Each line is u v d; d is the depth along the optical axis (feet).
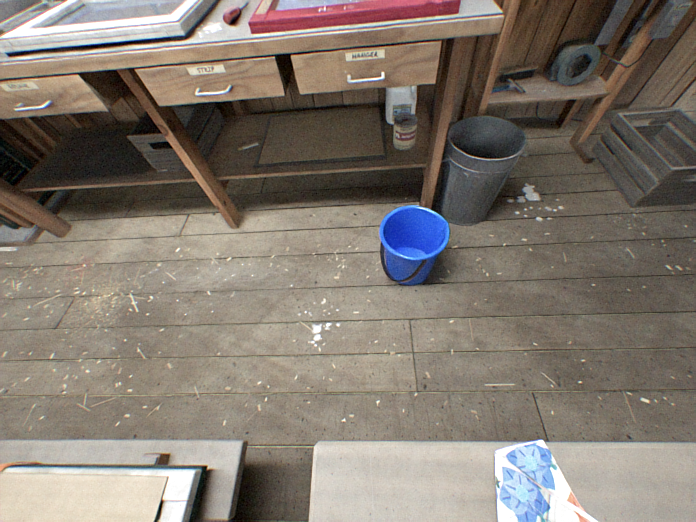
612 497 0.864
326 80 2.693
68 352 3.930
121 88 3.113
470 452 0.954
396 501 0.899
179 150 3.613
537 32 4.860
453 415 3.137
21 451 2.320
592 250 4.165
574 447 0.940
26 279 4.728
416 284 4.067
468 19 2.302
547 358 3.387
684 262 3.941
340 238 4.677
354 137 4.618
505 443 0.968
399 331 3.716
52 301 4.433
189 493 1.806
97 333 4.058
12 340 4.106
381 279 4.179
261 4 2.582
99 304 4.333
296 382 3.461
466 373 3.366
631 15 4.260
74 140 5.376
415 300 3.946
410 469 0.941
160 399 3.483
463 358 3.463
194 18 2.591
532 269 4.070
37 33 2.524
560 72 4.576
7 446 2.350
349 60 2.548
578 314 3.656
